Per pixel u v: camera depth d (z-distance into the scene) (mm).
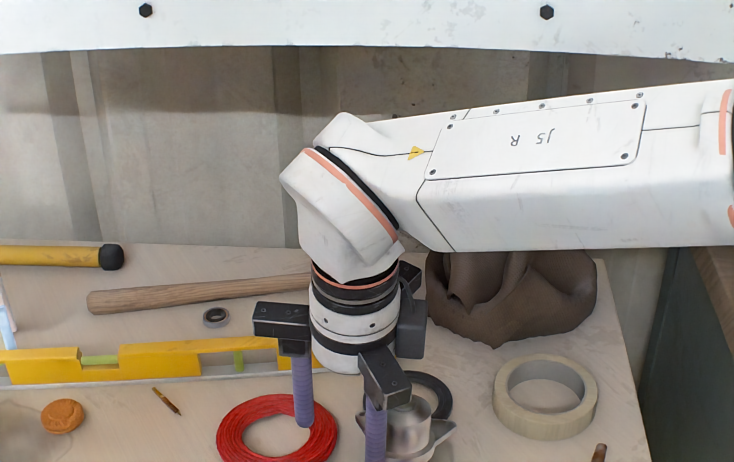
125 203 1127
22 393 843
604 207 433
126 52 1011
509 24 615
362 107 1025
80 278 1024
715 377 810
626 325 1153
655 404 1043
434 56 982
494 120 492
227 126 1059
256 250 1070
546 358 844
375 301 604
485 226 489
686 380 913
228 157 1082
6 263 1035
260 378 865
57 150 1093
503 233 489
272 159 1073
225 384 857
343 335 616
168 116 1054
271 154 1069
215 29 638
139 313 961
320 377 865
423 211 500
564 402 822
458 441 782
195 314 959
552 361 839
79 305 976
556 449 768
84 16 640
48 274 1032
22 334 928
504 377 822
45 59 1028
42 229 1163
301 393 701
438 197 484
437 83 999
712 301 802
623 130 431
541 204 452
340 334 616
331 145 544
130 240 1158
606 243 459
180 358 844
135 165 1094
